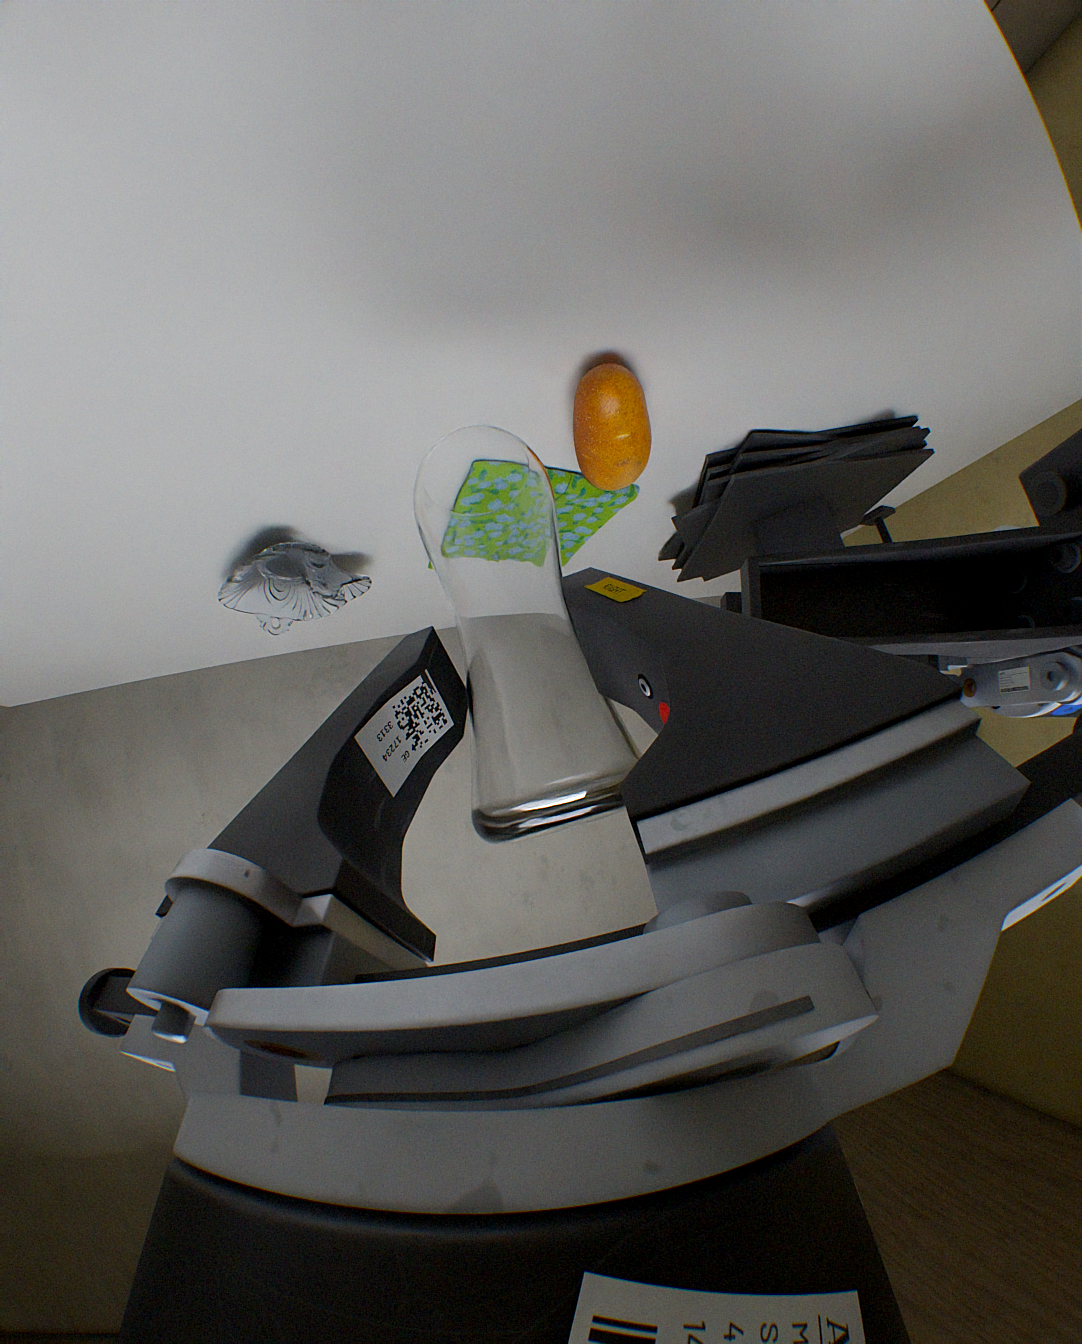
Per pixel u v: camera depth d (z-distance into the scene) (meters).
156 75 0.052
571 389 0.289
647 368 0.280
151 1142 0.508
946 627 0.083
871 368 0.297
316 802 0.060
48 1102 0.440
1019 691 0.088
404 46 0.073
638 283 0.206
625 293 0.212
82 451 0.182
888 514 0.657
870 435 0.385
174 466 0.232
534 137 0.118
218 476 0.260
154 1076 0.565
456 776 0.971
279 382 0.209
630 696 0.090
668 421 0.349
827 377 0.308
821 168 0.133
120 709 0.742
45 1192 0.350
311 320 0.178
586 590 0.093
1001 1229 0.347
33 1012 0.495
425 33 0.071
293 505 0.327
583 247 0.178
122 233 0.095
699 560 0.599
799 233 0.173
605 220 0.163
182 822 0.744
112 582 0.316
